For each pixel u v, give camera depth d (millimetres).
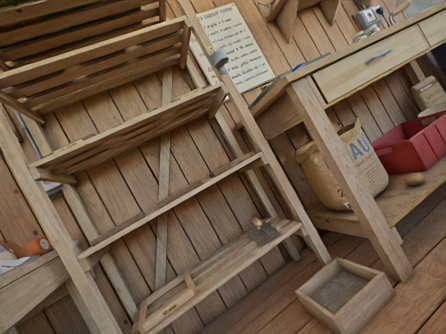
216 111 1236
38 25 962
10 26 926
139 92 1288
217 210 1297
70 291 962
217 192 1312
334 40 1699
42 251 838
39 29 980
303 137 1508
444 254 849
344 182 838
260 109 1077
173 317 832
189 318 1178
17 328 1003
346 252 1155
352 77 909
